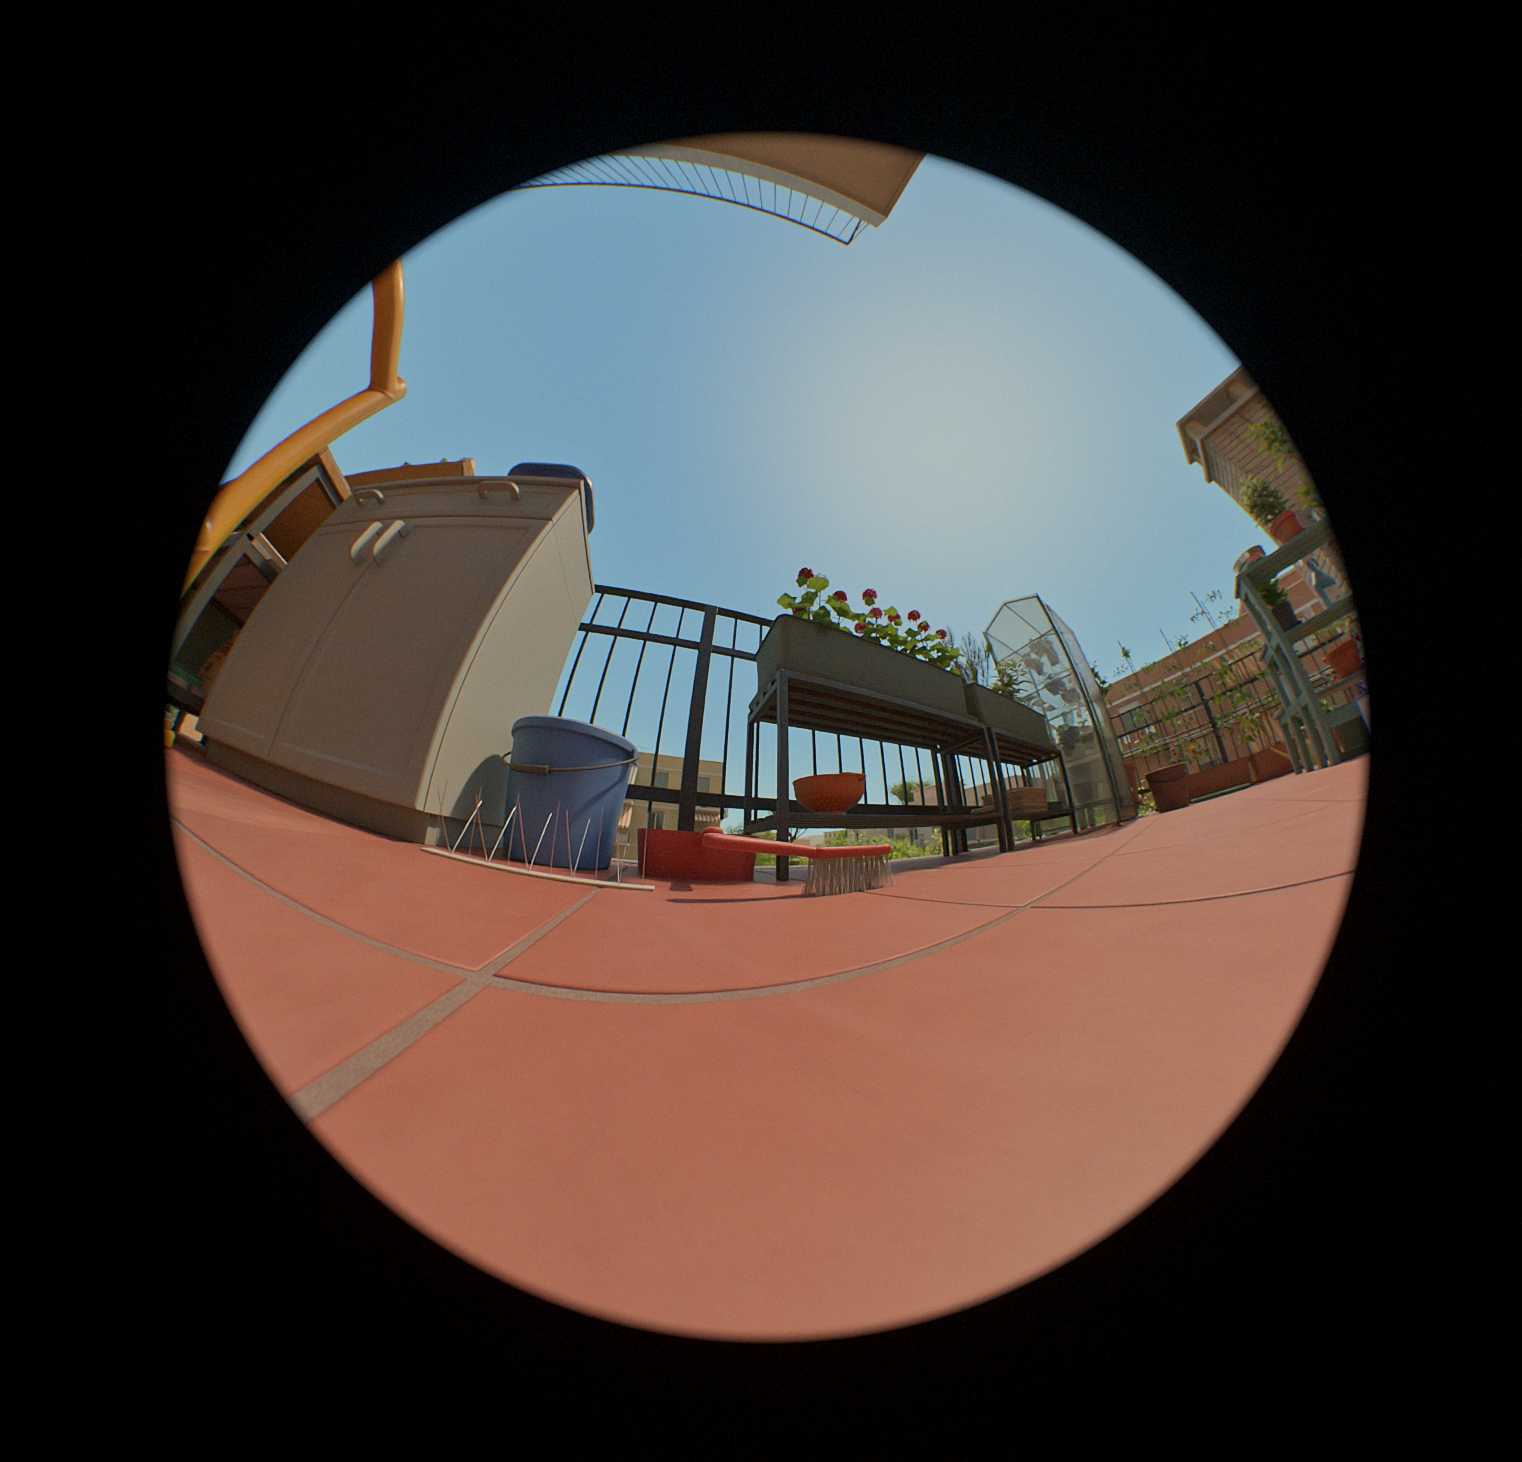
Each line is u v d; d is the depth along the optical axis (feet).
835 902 0.971
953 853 3.382
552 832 1.344
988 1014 0.197
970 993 0.249
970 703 3.550
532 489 1.606
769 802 3.141
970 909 0.644
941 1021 0.209
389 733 0.861
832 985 0.334
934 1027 0.201
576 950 0.374
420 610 1.071
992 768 2.901
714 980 0.348
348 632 0.819
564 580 2.116
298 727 0.565
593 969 0.322
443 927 0.283
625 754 1.805
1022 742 3.507
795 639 2.589
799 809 3.232
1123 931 0.245
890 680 2.881
